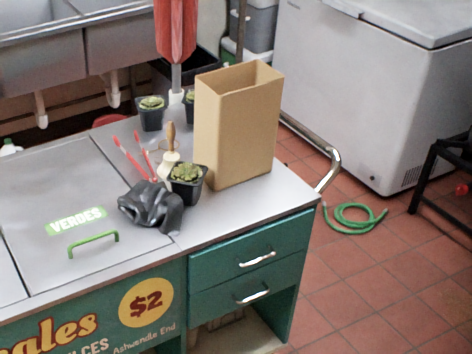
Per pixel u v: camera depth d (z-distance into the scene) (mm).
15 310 1190
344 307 2282
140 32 2586
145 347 1480
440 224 2616
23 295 1218
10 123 3203
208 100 1315
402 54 2341
